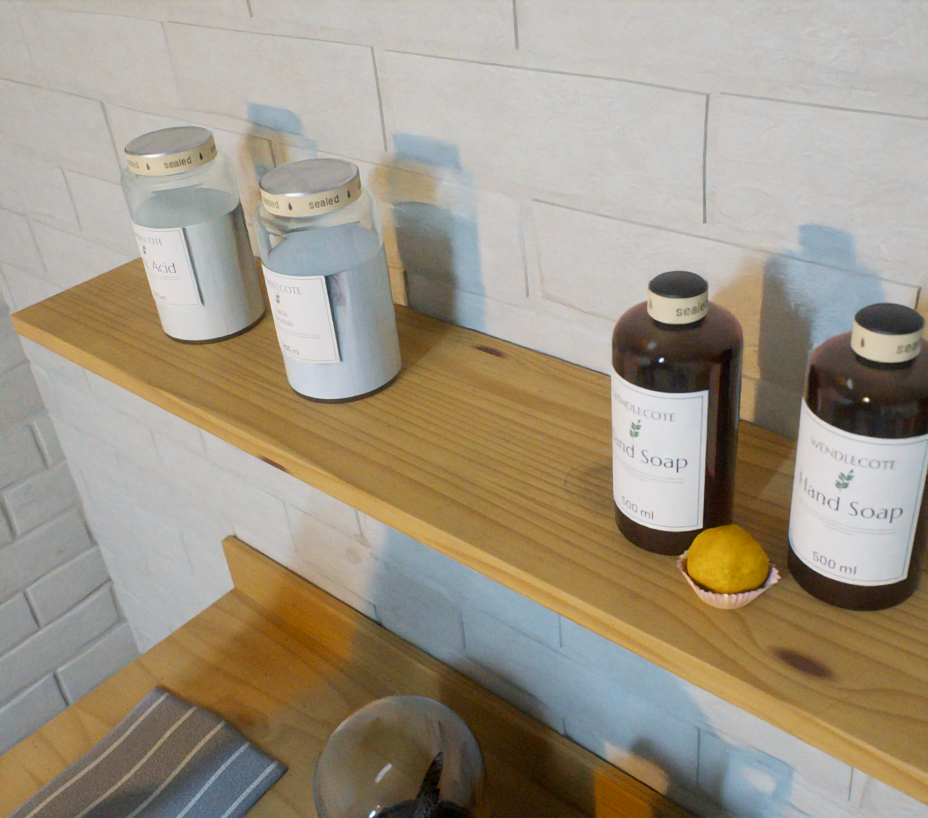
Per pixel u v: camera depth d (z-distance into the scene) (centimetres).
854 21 56.1
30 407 171.7
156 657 139.6
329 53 85.3
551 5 68.6
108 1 103.4
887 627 56.3
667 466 58.8
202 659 138.5
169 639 142.3
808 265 65.1
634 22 65.1
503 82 74.4
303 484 124.8
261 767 122.0
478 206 82.1
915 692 52.5
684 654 56.2
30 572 181.3
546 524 66.4
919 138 56.7
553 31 69.5
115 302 100.9
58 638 190.1
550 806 114.5
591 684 103.7
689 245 70.4
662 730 99.3
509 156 77.4
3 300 162.5
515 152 76.8
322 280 74.9
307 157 93.9
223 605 147.1
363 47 82.4
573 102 71.1
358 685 132.1
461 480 71.2
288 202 72.9
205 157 85.0
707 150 66.4
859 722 51.2
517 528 66.3
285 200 72.9
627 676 99.1
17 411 170.1
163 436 146.9
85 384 156.8
